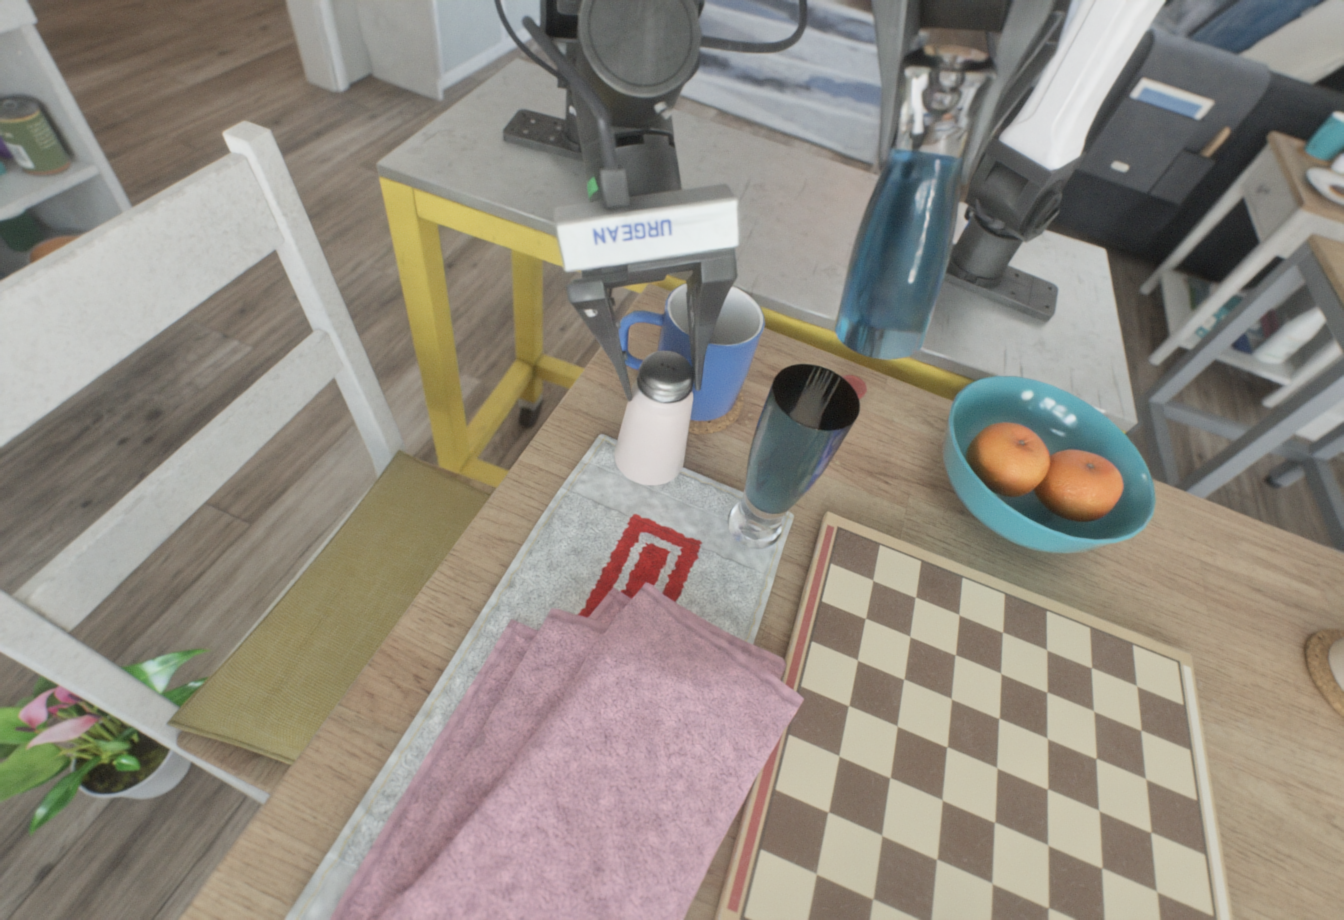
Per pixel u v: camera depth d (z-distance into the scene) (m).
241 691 0.622
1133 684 0.486
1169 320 2.038
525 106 0.842
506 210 0.707
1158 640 0.526
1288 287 1.406
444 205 0.730
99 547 0.510
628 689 0.397
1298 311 2.125
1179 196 2.118
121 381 1.383
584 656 0.414
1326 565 0.608
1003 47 0.293
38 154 1.189
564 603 0.458
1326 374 1.198
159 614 1.115
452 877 0.322
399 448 0.834
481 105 0.825
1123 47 0.543
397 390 1.490
